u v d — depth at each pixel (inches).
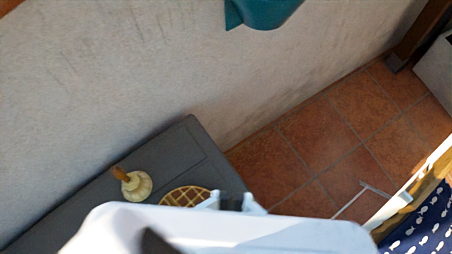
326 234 7.86
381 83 53.48
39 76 16.89
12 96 16.68
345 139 51.85
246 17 22.08
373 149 51.22
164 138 30.95
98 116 24.46
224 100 35.92
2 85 15.43
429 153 50.43
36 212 30.83
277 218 8.39
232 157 52.46
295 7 20.07
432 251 26.83
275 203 50.61
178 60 24.37
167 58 23.32
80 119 23.27
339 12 31.26
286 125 52.93
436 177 17.20
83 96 21.22
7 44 13.40
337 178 50.70
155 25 19.31
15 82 15.96
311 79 46.14
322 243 7.53
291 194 50.71
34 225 30.44
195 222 8.06
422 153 50.52
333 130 52.27
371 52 50.62
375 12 36.01
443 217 27.42
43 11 13.20
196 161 30.29
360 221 49.16
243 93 37.17
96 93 21.87
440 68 46.76
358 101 53.03
